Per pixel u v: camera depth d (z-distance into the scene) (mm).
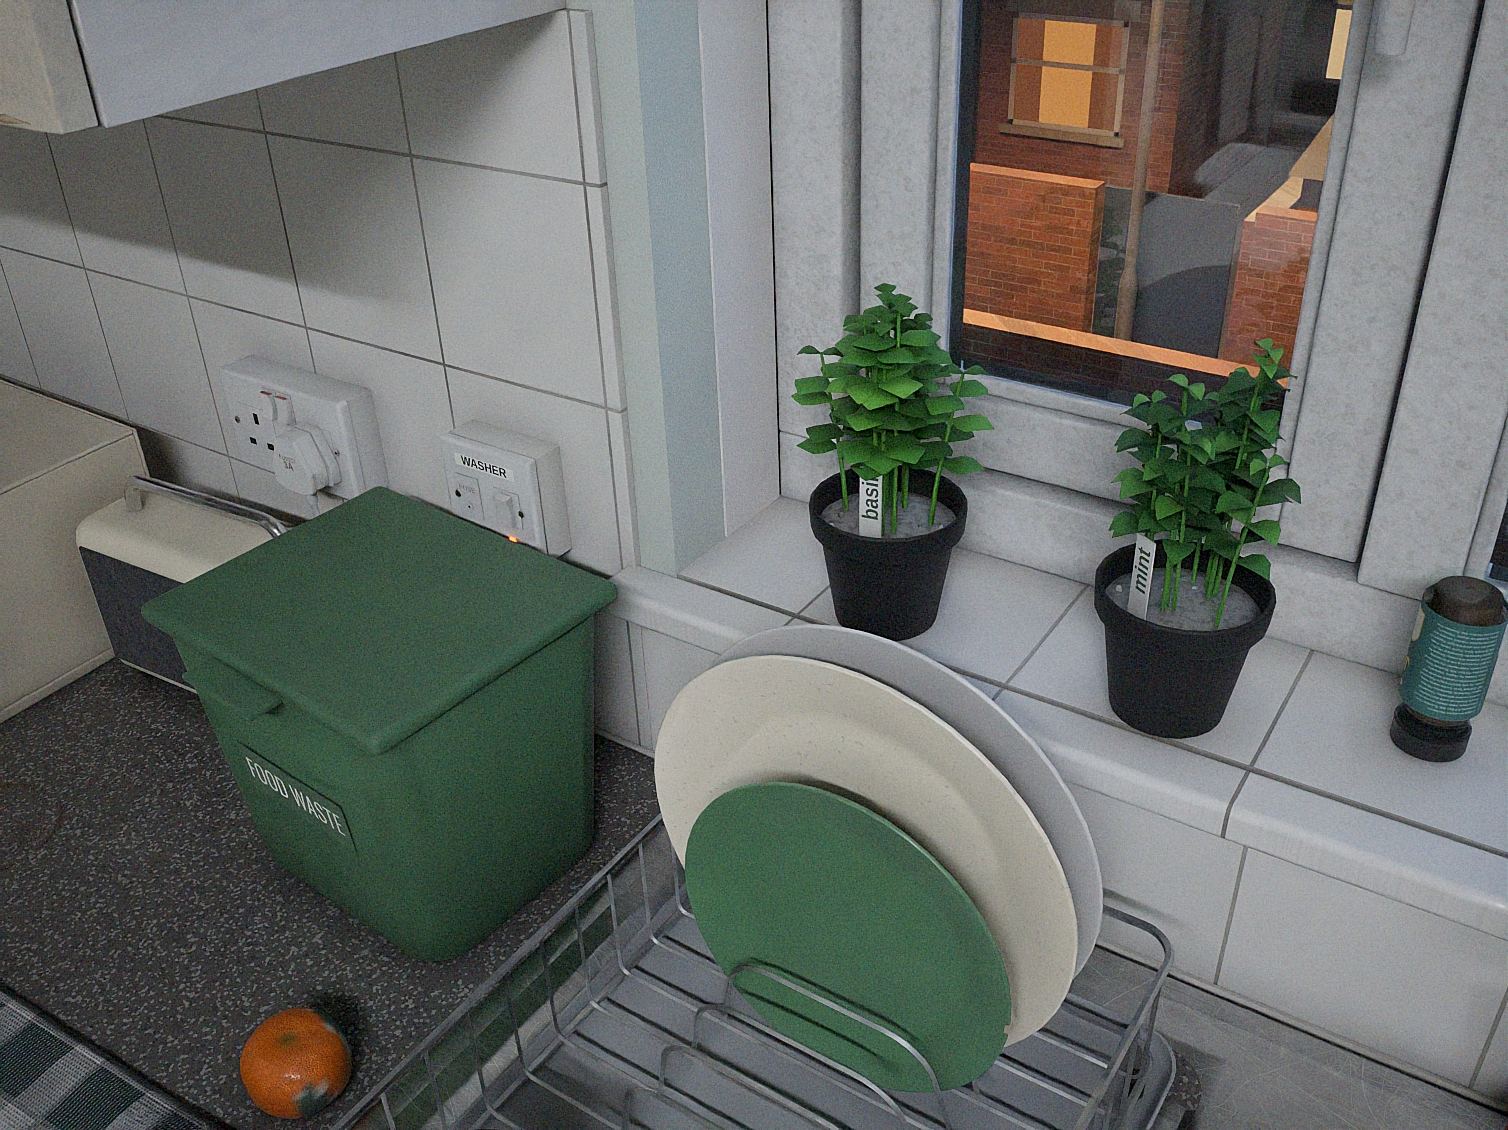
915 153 859
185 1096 791
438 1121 772
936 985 704
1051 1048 798
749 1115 767
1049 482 917
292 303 1041
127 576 1057
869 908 707
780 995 777
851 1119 762
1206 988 833
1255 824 722
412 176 902
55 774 1048
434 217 908
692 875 765
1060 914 656
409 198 913
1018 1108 764
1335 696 806
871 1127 757
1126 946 860
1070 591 913
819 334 947
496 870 869
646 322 856
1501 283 687
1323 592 823
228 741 883
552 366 911
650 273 835
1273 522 693
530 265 879
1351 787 737
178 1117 765
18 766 1058
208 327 1122
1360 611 815
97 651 1164
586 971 801
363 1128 765
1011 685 827
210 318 1114
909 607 852
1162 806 752
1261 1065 783
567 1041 792
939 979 700
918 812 695
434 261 928
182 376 1180
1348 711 794
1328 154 731
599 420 909
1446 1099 755
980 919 649
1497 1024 731
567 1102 778
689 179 838
